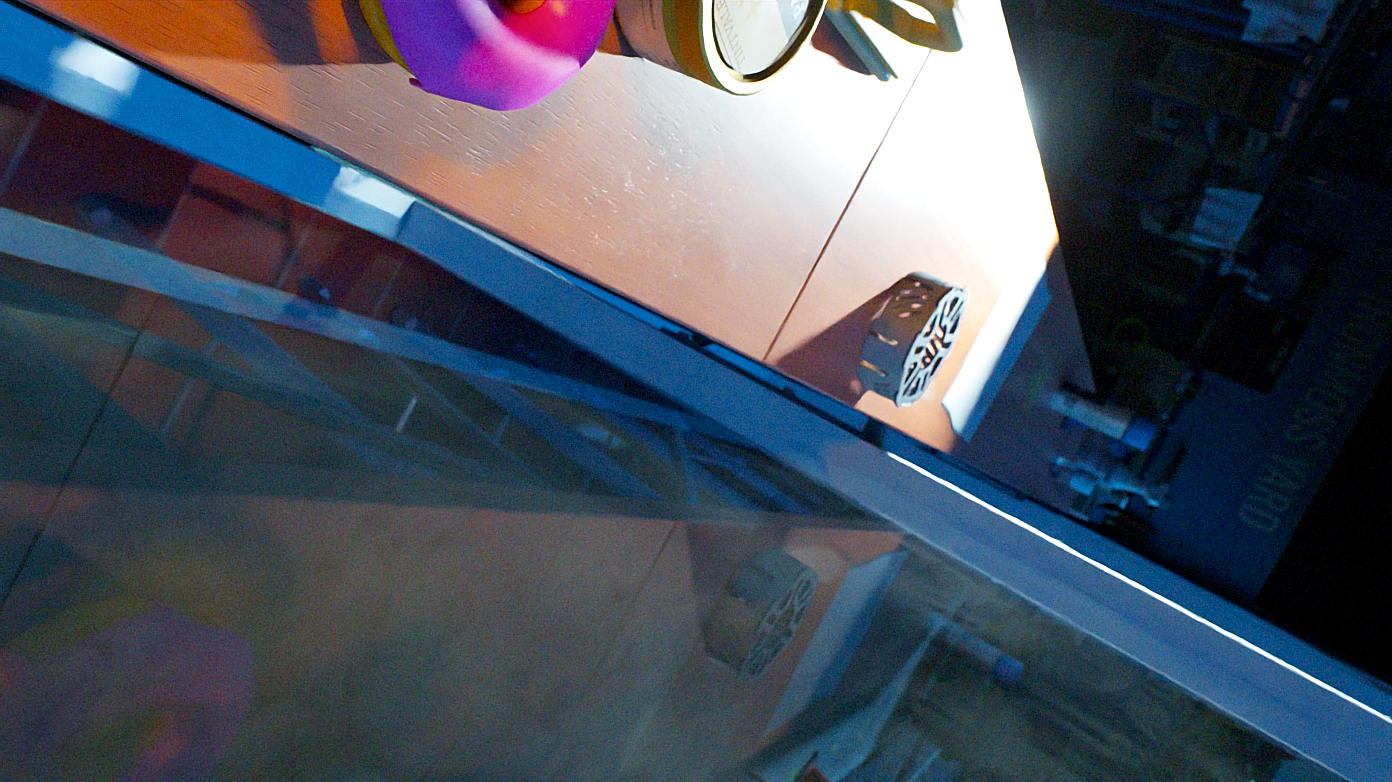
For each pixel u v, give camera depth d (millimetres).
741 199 564
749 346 666
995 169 944
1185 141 6841
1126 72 5996
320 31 301
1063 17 4209
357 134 329
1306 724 945
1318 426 11412
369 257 1589
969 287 1067
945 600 10413
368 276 1606
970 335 1173
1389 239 11452
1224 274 10978
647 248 506
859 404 934
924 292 853
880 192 732
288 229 1439
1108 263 8898
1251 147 6286
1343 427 11309
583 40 341
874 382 878
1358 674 3457
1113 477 3012
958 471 2779
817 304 731
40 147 1119
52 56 1033
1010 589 1076
